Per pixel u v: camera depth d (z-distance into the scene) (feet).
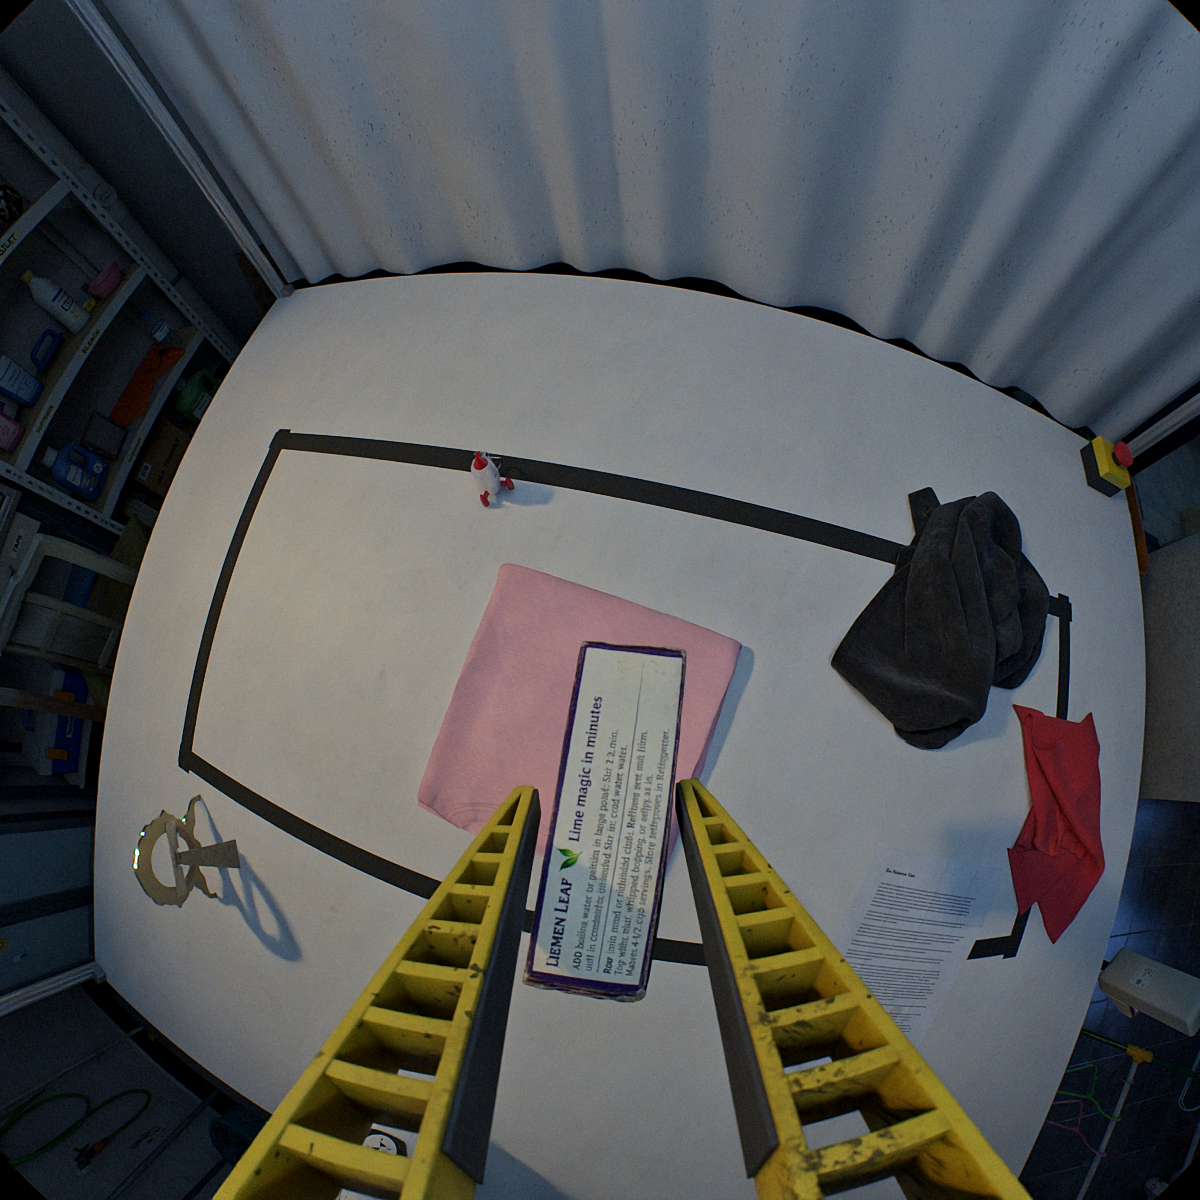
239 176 1.292
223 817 1.395
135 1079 2.213
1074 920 1.054
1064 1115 2.038
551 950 0.286
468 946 0.214
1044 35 0.381
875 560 1.530
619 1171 0.938
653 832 0.329
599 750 0.361
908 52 0.611
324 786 1.426
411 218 1.717
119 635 2.573
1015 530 1.417
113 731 1.500
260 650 1.564
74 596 3.177
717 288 2.092
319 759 1.452
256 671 1.543
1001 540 1.442
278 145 1.169
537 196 1.585
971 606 1.260
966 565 1.278
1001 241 1.025
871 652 1.416
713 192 1.425
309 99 0.963
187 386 4.125
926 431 1.656
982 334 1.525
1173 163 0.430
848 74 0.740
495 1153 0.977
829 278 1.665
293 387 1.892
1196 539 2.056
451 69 0.927
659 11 0.699
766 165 1.178
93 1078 1.878
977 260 1.170
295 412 1.846
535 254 1.898
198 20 0.546
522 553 1.599
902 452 1.633
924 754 1.348
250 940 1.253
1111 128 0.475
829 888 1.260
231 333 4.935
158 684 1.550
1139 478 4.381
